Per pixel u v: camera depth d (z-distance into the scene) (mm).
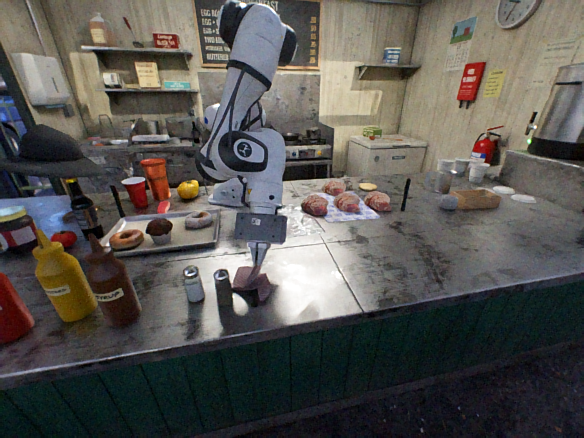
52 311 535
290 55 692
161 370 819
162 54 2382
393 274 653
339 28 2621
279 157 578
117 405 846
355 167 3003
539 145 1150
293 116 2904
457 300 597
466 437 1082
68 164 802
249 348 864
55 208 998
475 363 1285
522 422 1132
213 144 520
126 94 2473
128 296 491
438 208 1026
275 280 629
